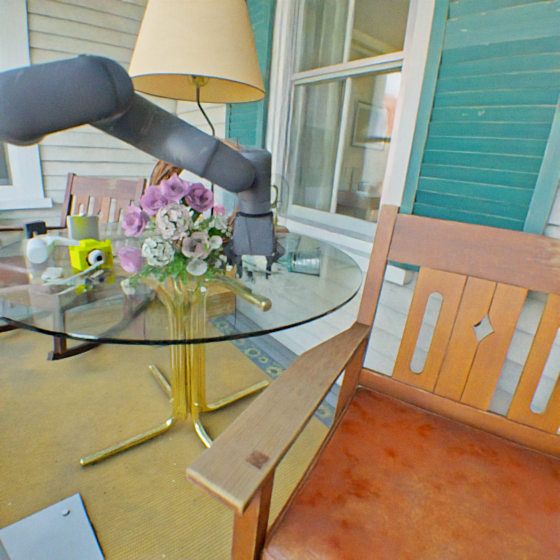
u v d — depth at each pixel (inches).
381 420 29.49
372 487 23.03
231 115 76.11
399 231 31.85
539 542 19.13
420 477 23.92
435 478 23.87
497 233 27.99
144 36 28.79
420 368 49.14
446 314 30.65
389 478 23.75
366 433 27.94
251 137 71.14
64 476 40.79
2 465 41.02
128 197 76.56
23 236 91.47
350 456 25.55
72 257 32.70
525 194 33.77
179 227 27.65
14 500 36.82
